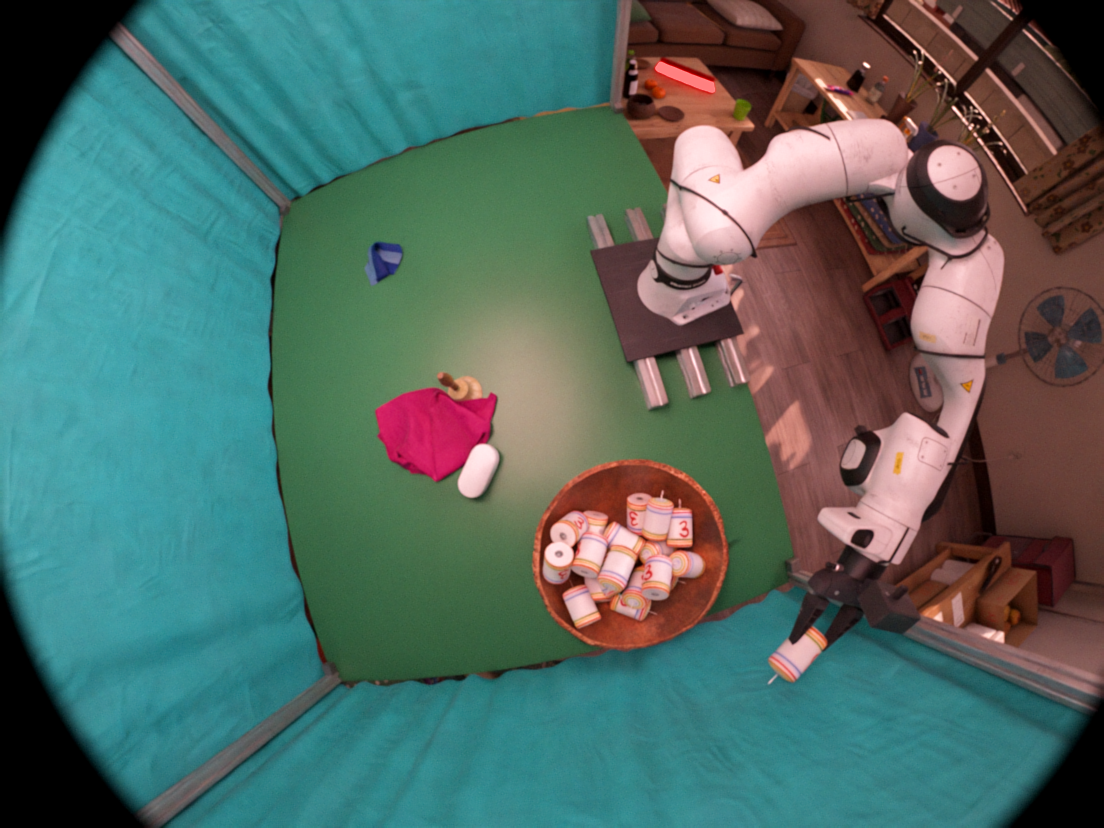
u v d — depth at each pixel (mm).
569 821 264
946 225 268
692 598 654
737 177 409
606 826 253
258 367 785
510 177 926
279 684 530
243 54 428
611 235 887
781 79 1960
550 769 368
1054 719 116
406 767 389
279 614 629
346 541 755
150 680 266
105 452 316
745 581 740
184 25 289
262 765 337
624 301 804
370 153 918
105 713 175
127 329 382
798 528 1428
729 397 813
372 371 827
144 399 414
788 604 644
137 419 389
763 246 1664
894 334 1537
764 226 431
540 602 737
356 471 785
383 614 726
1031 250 850
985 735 155
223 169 632
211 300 624
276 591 640
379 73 663
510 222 897
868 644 398
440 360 830
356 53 583
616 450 794
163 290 469
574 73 845
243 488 650
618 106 954
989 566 938
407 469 778
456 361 830
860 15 1061
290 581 703
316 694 588
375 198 925
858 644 413
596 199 909
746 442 795
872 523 329
